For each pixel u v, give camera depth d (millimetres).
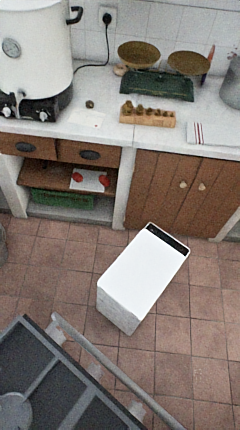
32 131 1254
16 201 1808
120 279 1322
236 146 1250
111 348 1594
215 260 1916
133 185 1517
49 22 971
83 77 1455
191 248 1951
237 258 1935
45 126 1253
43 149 1360
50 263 1830
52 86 1161
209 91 1463
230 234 1947
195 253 1934
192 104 1399
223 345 1640
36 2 912
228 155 1254
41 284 1756
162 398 1486
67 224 1986
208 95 1445
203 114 1365
